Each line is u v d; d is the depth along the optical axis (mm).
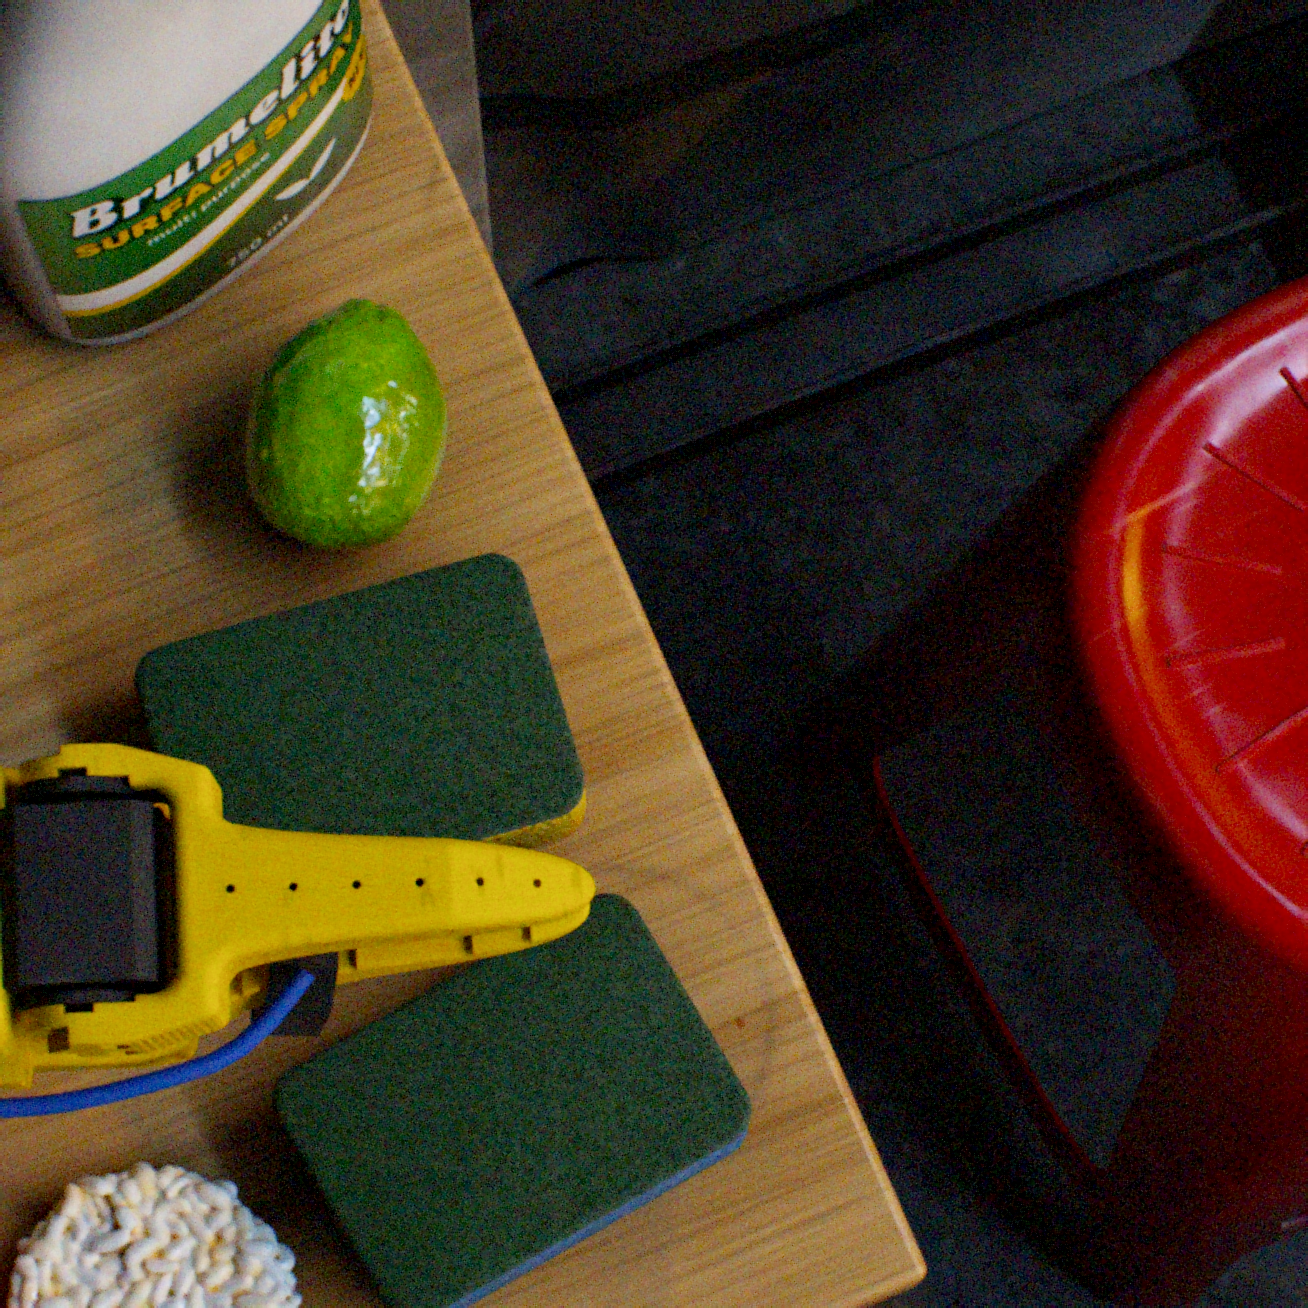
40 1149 819
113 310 840
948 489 1762
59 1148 819
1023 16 1670
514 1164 786
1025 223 1785
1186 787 1252
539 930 586
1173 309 1787
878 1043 1692
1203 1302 1661
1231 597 1273
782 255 1794
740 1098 790
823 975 1700
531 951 799
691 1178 818
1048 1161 1678
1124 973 1701
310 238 876
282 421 818
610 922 800
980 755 1728
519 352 869
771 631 1743
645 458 1735
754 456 1766
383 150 882
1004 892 1711
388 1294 779
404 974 830
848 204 1801
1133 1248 1575
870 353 1775
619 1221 815
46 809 550
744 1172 818
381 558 855
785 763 1727
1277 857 1248
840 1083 824
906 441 1769
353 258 875
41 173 762
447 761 810
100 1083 823
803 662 1740
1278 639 1267
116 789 554
